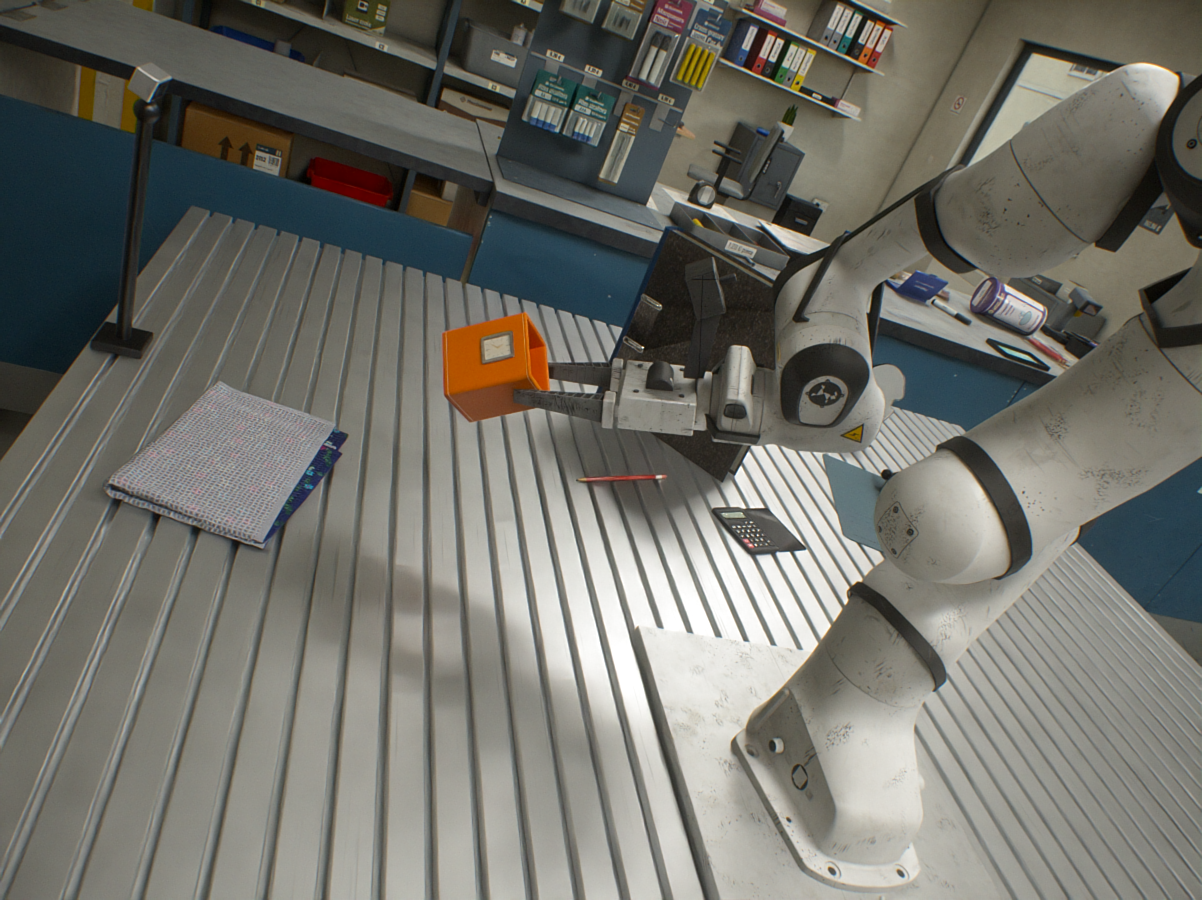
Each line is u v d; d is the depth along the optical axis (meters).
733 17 6.533
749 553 1.208
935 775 0.947
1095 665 1.320
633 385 0.907
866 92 7.060
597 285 1.893
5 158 1.538
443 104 3.517
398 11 3.481
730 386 0.844
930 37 6.896
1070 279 5.525
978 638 1.252
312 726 0.702
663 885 0.708
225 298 1.269
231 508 0.870
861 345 0.813
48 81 1.821
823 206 7.531
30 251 1.638
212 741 0.656
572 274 1.867
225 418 0.996
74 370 0.984
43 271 1.664
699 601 1.064
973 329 2.390
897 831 0.755
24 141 1.528
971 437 0.664
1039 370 2.254
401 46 3.286
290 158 3.725
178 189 1.628
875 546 1.376
